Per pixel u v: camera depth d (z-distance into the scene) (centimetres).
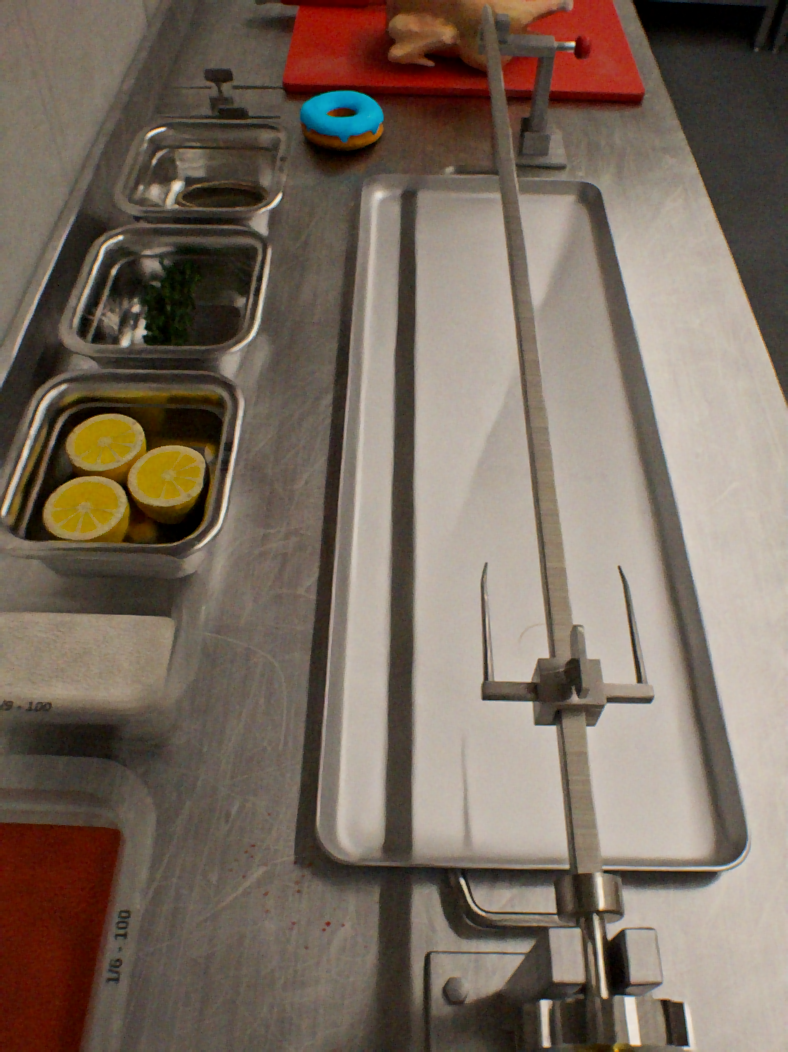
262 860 49.0
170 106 101.8
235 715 54.4
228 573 61.0
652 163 95.3
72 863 42.6
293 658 57.0
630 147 97.4
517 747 53.1
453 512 64.3
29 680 48.4
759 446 69.2
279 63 108.9
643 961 31.8
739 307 80.0
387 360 74.4
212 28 115.2
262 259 72.7
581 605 59.5
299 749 53.1
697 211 89.6
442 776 52.0
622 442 68.9
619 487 66.0
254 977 45.3
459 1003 44.1
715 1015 44.3
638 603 59.6
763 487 66.6
